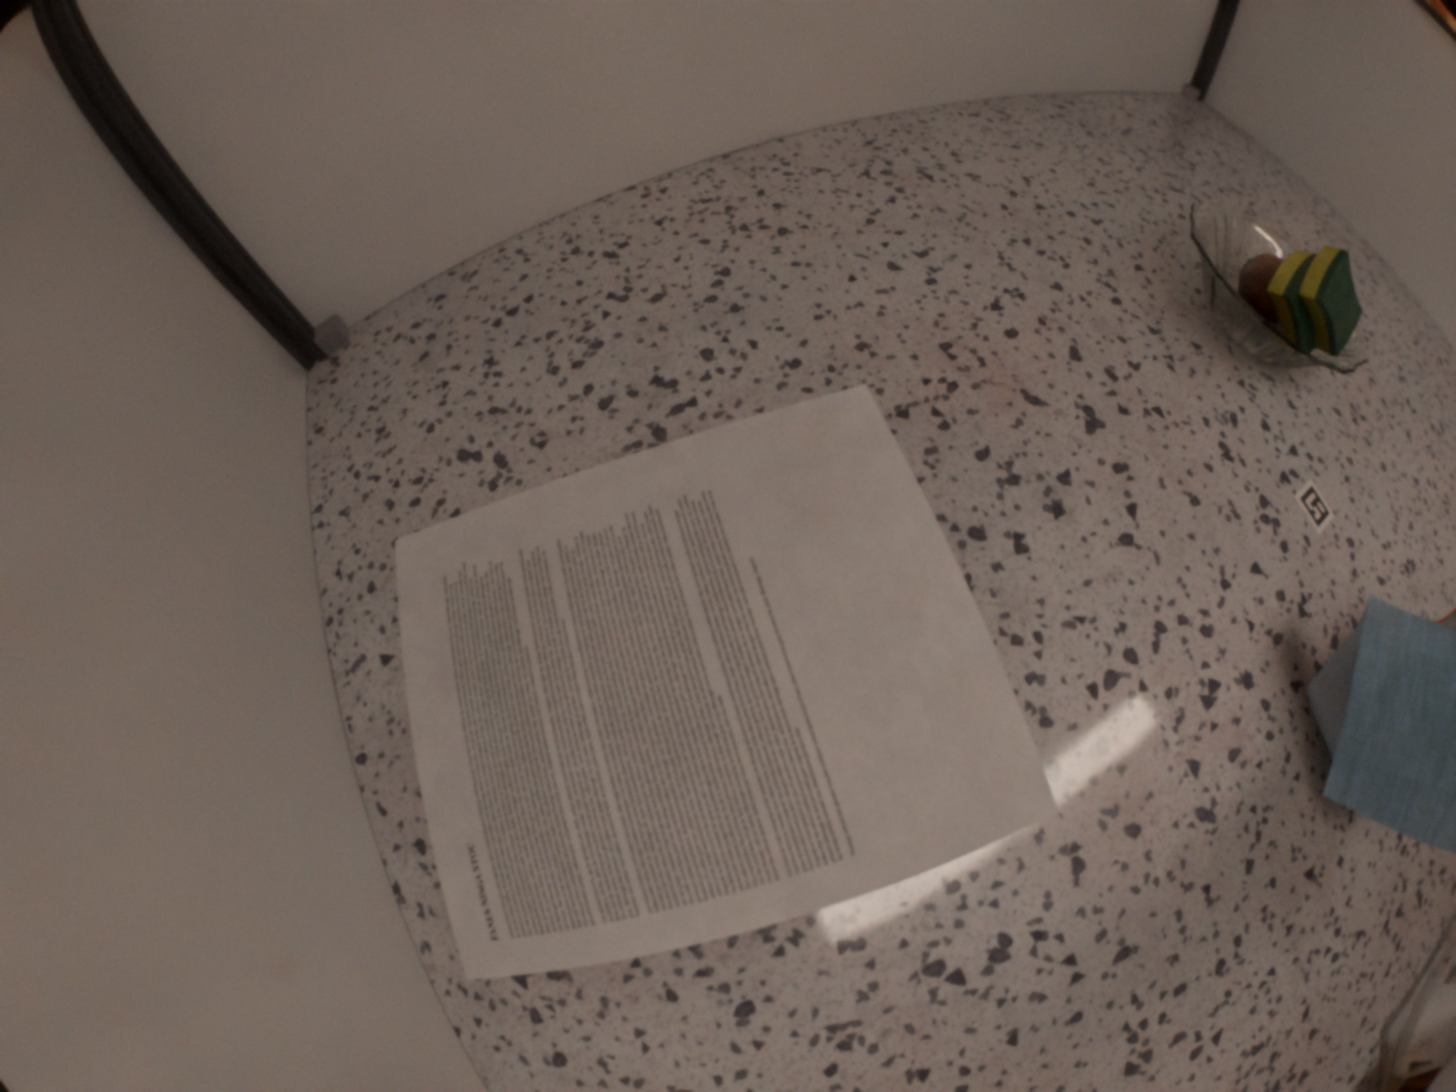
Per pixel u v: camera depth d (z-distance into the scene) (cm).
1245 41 43.6
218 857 17.3
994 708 29.8
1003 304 41.2
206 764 19.5
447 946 27.0
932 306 41.5
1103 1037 21.2
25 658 10.6
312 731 29.3
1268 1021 18.2
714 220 48.0
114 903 10.3
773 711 31.1
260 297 37.6
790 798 29.2
